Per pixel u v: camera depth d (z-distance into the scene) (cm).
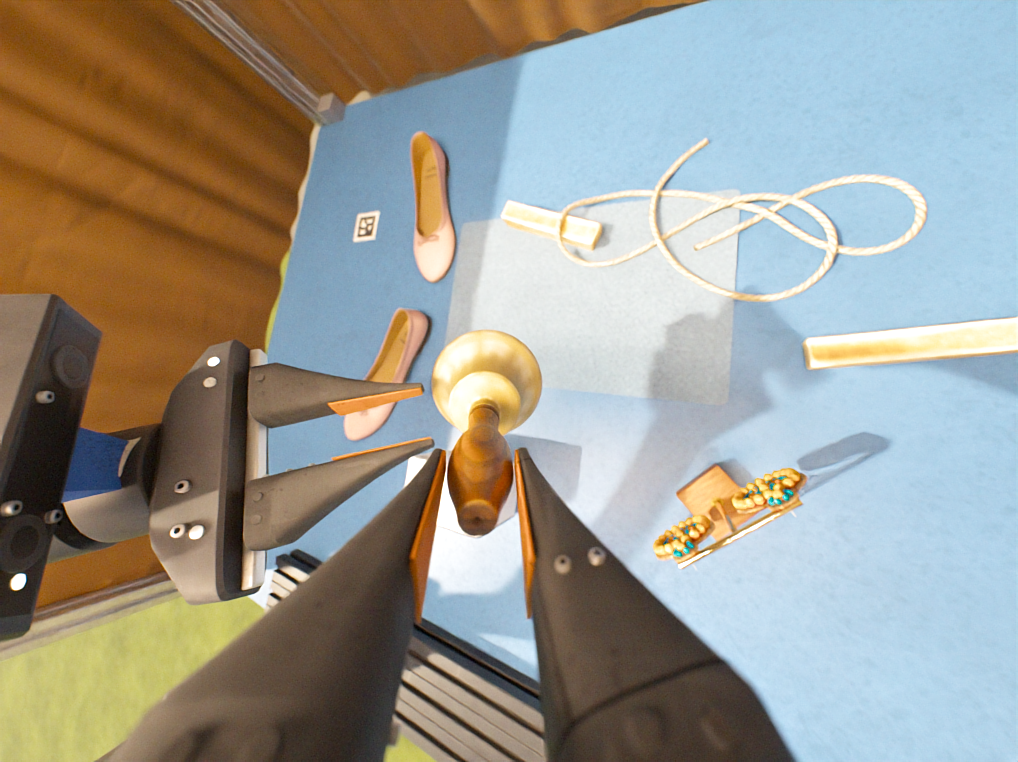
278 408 19.2
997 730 28.2
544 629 6.6
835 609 33.1
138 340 58.7
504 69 59.8
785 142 40.5
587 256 48.3
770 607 35.1
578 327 47.3
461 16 56.4
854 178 36.8
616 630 6.1
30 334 13.3
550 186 52.7
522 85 57.7
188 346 64.7
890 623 31.5
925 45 36.5
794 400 36.7
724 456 38.6
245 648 5.7
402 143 67.8
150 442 16.8
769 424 37.3
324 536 61.4
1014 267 31.5
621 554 41.4
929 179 34.8
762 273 39.6
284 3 59.3
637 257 45.4
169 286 61.9
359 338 65.0
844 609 32.8
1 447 11.5
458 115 62.7
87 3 49.3
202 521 15.7
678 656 5.6
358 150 73.2
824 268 36.5
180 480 16.4
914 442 32.5
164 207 59.9
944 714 29.4
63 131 49.0
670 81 47.3
